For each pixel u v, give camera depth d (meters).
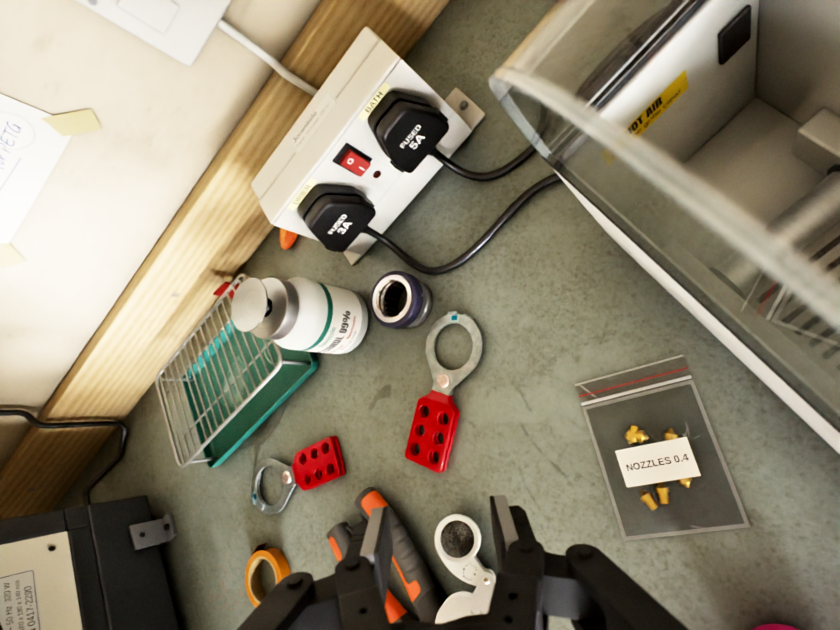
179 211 0.473
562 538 0.312
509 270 0.364
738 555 0.260
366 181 0.376
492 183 0.384
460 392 0.370
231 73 0.407
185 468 0.552
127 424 0.639
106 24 0.339
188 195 0.471
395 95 0.322
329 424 0.440
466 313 0.379
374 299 0.394
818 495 0.246
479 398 0.361
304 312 0.373
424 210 0.418
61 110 0.363
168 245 0.477
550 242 0.349
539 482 0.326
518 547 0.162
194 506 0.531
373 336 0.428
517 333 0.352
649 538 0.284
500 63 0.398
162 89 0.389
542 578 0.149
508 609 0.127
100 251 0.466
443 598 0.351
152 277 0.496
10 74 0.332
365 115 0.329
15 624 0.411
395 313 0.408
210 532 0.509
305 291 0.379
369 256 0.446
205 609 0.494
